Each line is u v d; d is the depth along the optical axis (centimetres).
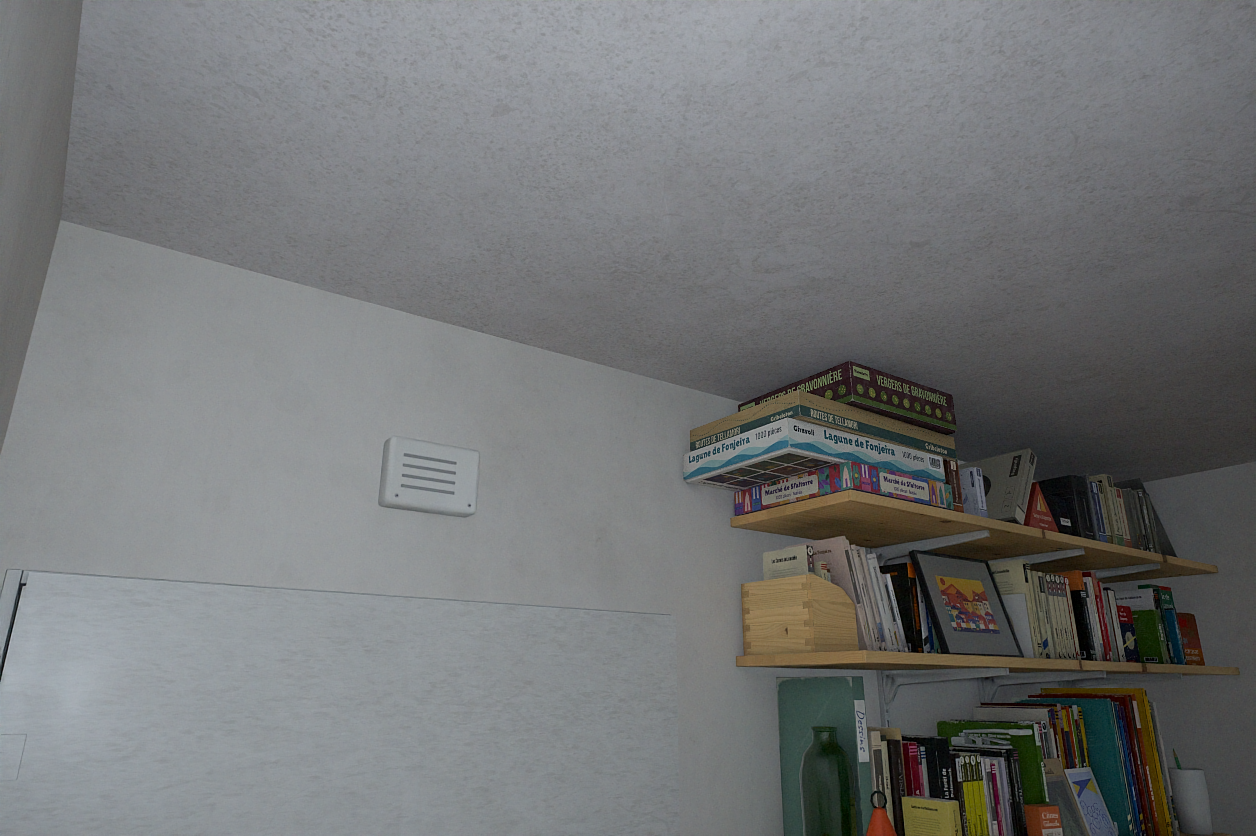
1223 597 207.9
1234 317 128.2
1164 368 148.3
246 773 96.5
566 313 126.9
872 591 145.3
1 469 91.9
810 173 92.8
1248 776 197.0
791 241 106.7
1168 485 222.9
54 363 97.5
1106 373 150.6
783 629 139.5
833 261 111.6
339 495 113.3
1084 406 167.9
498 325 131.0
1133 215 100.9
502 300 122.7
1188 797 177.6
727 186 95.1
